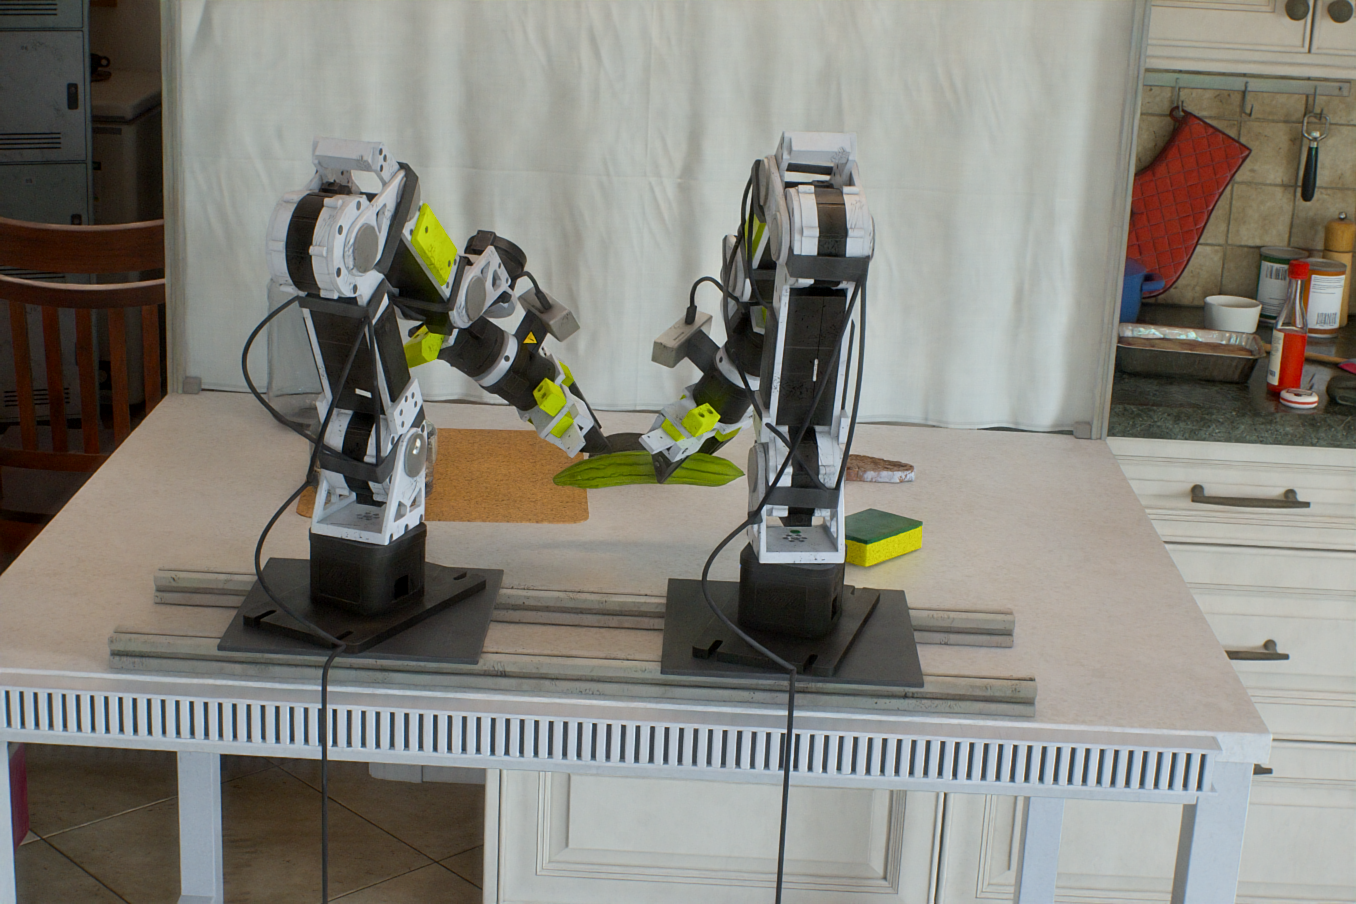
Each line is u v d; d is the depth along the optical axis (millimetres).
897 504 2485
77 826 3608
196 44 2692
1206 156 3436
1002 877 3184
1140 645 2101
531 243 2756
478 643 1938
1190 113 3428
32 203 4980
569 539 2322
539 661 1923
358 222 1811
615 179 2719
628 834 3173
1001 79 2673
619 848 3179
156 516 2334
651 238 2749
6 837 2019
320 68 2696
